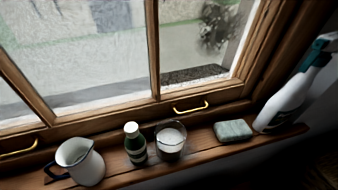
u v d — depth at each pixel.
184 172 0.513
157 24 0.260
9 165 0.391
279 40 0.351
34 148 0.351
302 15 0.295
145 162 0.402
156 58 0.304
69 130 0.381
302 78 0.328
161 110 0.418
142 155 0.365
